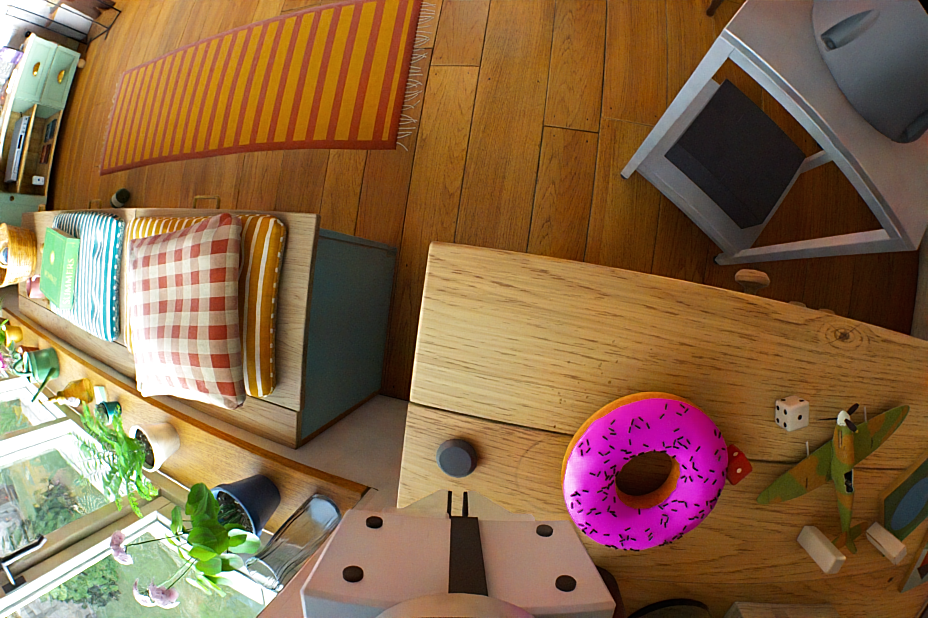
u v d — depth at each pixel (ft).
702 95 2.459
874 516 0.569
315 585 0.269
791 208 2.769
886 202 0.890
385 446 2.746
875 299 2.579
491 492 0.794
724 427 0.668
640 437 0.606
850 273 2.649
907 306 2.446
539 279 0.728
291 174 3.862
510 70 3.247
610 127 3.110
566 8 3.039
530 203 3.351
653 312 0.685
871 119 0.833
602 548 0.750
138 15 4.417
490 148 3.376
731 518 0.676
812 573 0.623
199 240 1.877
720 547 0.686
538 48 3.161
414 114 3.497
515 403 0.762
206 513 1.664
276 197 3.940
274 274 2.187
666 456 0.702
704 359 0.668
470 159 3.427
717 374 0.664
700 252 3.044
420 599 0.251
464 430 0.793
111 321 2.656
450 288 0.769
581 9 3.008
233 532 1.746
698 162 2.277
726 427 0.667
